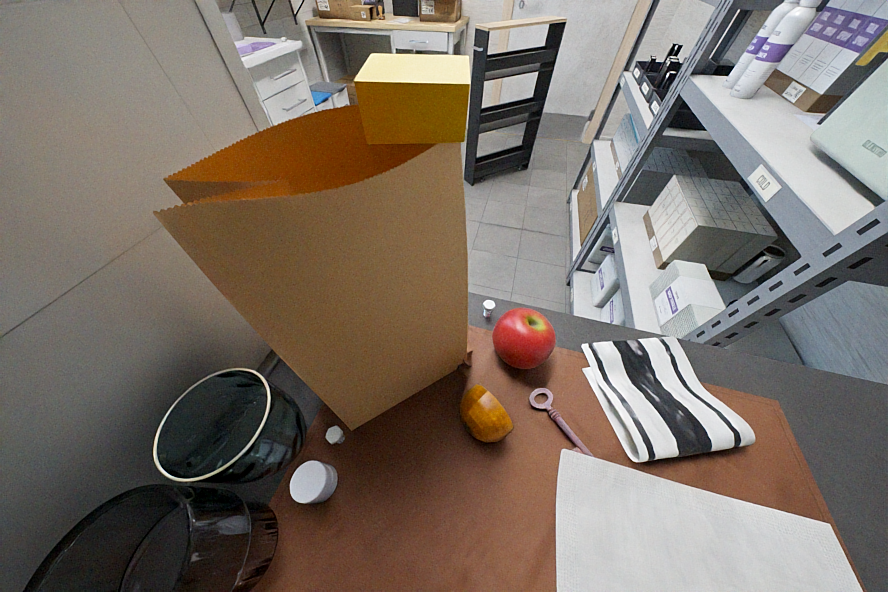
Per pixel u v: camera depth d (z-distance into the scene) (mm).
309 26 2248
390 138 132
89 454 187
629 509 244
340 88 2292
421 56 134
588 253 1412
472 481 259
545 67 1826
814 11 565
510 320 294
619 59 2191
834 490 253
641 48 2118
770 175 475
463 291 228
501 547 230
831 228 372
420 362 258
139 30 165
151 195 188
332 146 172
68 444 176
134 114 171
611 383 309
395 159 153
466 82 114
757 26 1145
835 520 240
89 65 149
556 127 2680
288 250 119
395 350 213
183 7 182
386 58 132
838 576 217
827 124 479
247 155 143
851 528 237
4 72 126
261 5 1842
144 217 187
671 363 321
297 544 232
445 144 139
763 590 213
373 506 248
